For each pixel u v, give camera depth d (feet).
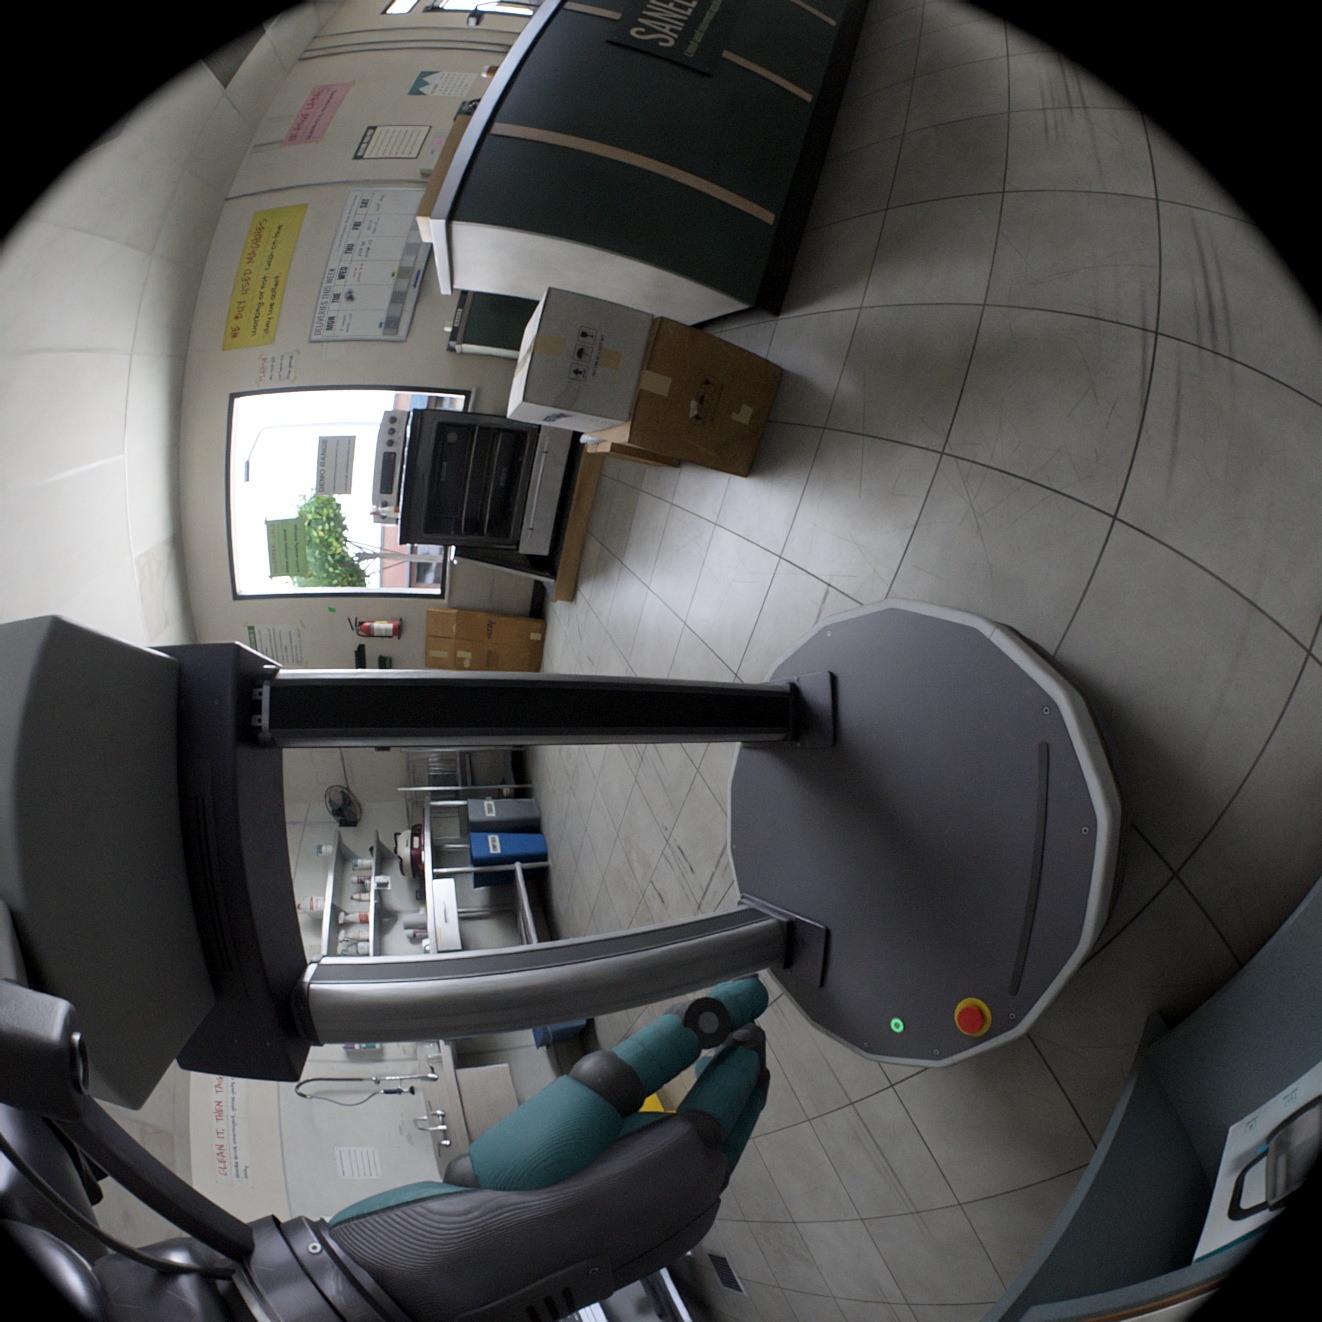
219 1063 0.865
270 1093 5.361
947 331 1.567
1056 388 1.132
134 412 3.240
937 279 1.456
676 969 1.757
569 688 1.602
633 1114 0.307
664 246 2.182
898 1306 1.141
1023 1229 0.824
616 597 6.415
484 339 5.990
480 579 10.043
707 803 4.281
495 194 1.568
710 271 2.396
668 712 1.764
